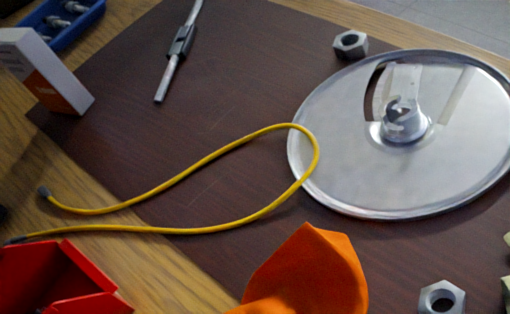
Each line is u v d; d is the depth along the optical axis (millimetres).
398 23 548
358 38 525
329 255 402
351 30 531
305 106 512
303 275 428
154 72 594
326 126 493
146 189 517
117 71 613
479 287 410
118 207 511
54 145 583
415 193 446
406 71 509
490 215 433
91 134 573
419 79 501
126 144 551
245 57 570
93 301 421
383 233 444
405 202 444
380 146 471
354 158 472
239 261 460
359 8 571
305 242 401
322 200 467
